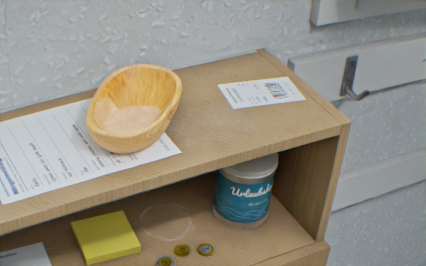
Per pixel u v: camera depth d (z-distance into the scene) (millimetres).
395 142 1293
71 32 861
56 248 1006
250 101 906
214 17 936
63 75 899
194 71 956
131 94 887
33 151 830
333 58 1054
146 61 939
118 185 788
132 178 797
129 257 995
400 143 1302
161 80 883
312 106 902
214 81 939
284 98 913
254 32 982
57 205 766
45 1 817
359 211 1389
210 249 1004
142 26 899
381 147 1284
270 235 1027
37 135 851
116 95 877
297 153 991
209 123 871
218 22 944
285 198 1059
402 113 1246
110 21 874
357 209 1381
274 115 886
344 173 1280
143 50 925
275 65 972
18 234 1025
